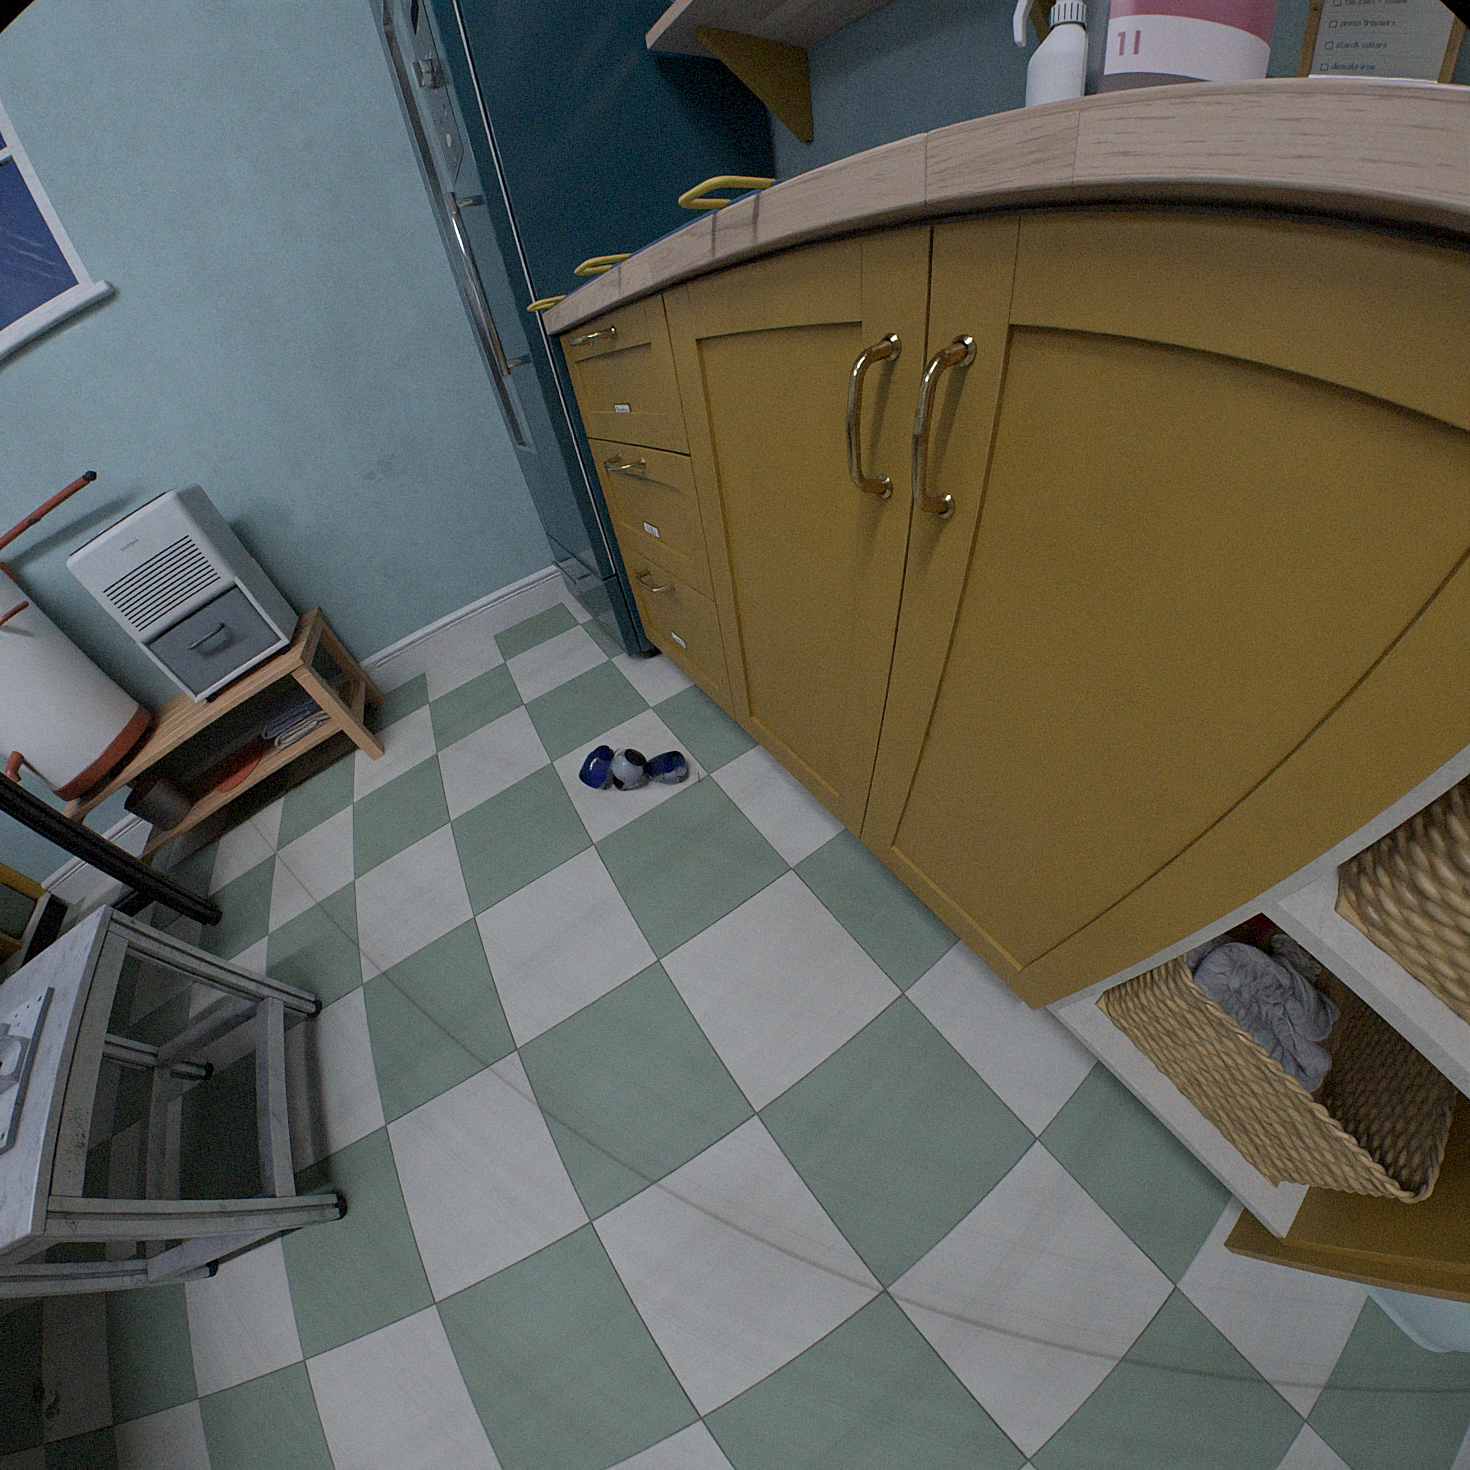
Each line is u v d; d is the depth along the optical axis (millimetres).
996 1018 616
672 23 328
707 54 412
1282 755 187
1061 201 135
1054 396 206
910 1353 345
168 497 604
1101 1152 458
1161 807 276
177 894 773
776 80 439
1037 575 283
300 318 714
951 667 403
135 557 606
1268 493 142
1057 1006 509
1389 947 172
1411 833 164
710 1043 658
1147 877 309
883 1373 333
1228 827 228
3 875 731
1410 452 84
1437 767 111
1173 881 281
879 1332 368
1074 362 185
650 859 894
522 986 742
